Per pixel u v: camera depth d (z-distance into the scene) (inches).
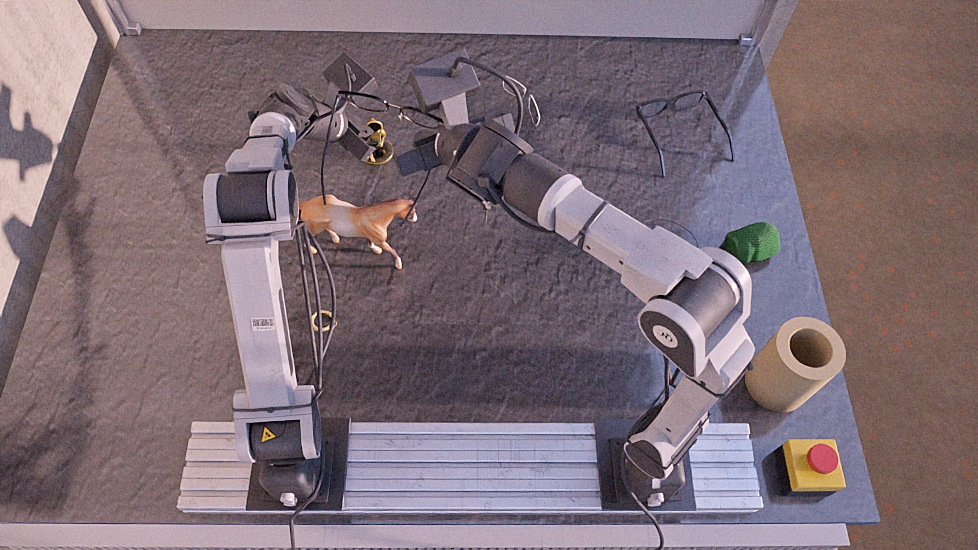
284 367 33.03
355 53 56.59
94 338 44.52
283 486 35.84
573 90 55.42
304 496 37.40
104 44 58.17
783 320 46.55
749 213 50.46
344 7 55.68
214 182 31.41
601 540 39.86
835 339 40.27
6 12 45.55
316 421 35.00
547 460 40.16
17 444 41.26
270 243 31.08
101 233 48.12
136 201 49.41
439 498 39.00
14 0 46.35
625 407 43.44
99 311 45.40
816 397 44.10
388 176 51.03
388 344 44.93
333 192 50.24
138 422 42.10
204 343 44.59
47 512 39.53
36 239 49.14
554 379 44.16
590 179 51.44
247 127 52.76
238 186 31.45
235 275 30.98
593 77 56.13
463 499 39.01
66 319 45.07
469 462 40.19
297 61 56.01
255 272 30.99
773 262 48.61
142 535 39.24
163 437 41.73
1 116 45.22
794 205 50.91
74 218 48.62
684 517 40.47
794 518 40.61
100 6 57.43
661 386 44.15
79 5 54.27
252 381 33.12
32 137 48.55
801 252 49.06
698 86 56.02
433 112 53.95
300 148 51.99
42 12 49.49
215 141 52.07
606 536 39.97
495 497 39.11
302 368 44.01
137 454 41.21
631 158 52.45
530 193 28.03
